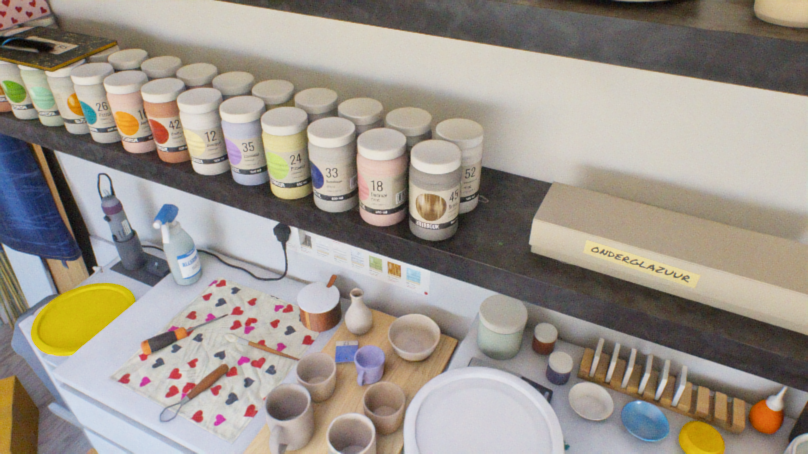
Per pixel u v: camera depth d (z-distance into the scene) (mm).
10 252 2043
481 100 985
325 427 1133
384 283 1370
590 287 798
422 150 832
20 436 1809
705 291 756
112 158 1124
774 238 782
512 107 966
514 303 1140
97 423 1315
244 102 962
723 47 547
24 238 1780
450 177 817
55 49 1137
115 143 1128
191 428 1152
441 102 1023
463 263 857
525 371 1123
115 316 1475
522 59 912
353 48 1043
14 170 1624
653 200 946
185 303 1434
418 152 827
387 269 1336
